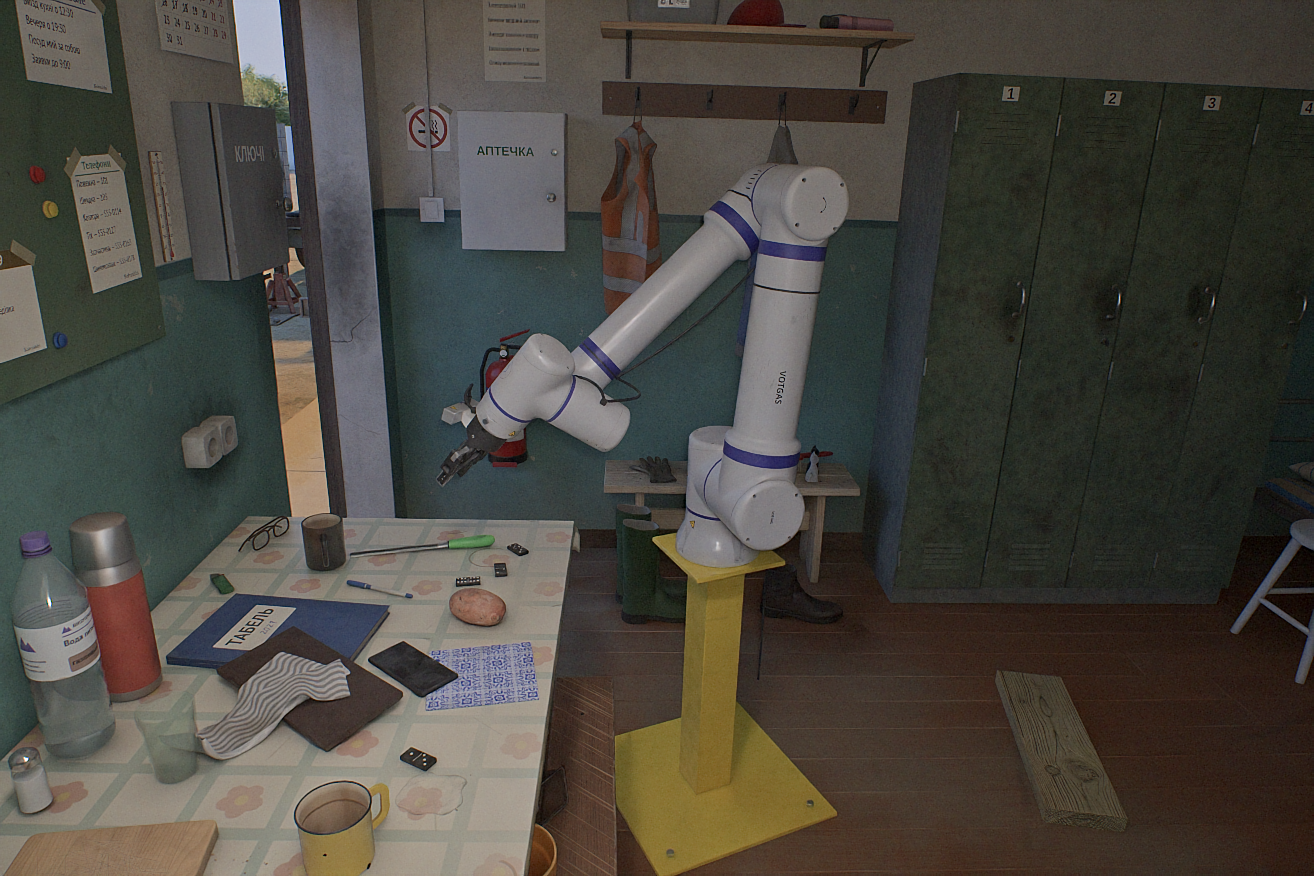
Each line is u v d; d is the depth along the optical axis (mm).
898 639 2907
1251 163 2630
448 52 2887
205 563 1719
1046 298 2753
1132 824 2109
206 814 1079
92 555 1207
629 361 1718
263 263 1816
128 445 1482
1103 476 2966
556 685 1879
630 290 3068
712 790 2178
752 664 2743
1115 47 2941
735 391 3312
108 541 1213
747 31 2654
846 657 2795
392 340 3191
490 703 1315
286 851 1027
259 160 1784
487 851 1039
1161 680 2706
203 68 1718
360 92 2781
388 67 2897
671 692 2591
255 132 1761
